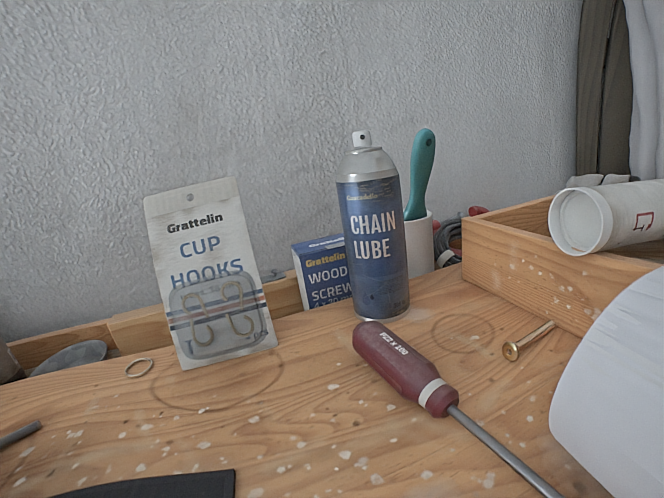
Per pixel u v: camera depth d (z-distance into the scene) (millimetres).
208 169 412
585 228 180
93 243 384
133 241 403
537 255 225
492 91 516
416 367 178
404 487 127
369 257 263
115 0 312
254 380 231
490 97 518
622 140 531
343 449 158
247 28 374
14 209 335
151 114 366
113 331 334
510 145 562
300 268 338
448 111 496
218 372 246
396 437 159
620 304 87
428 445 149
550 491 102
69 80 320
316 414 189
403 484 129
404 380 177
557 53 547
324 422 181
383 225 253
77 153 347
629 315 83
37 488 144
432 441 150
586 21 520
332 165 463
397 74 453
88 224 376
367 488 130
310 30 399
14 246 346
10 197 330
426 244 376
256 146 424
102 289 402
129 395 221
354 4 404
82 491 135
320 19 398
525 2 489
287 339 282
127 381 240
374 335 215
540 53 530
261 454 161
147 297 429
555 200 193
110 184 374
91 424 188
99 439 174
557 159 618
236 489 137
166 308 255
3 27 287
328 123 445
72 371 258
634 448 72
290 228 467
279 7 376
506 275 266
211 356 258
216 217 276
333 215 484
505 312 255
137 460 157
